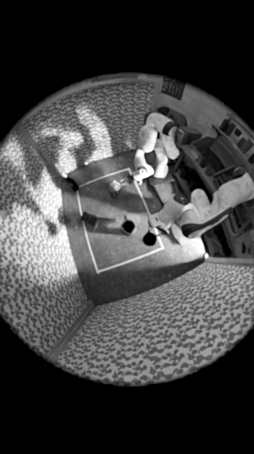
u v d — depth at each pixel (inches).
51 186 32.73
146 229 37.04
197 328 9.67
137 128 32.57
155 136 17.63
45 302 14.65
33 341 5.36
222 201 12.53
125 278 33.90
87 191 40.14
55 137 22.73
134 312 22.16
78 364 5.84
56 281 21.73
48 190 30.23
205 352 4.55
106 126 27.91
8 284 7.94
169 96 41.43
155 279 33.74
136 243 36.15
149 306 22.87
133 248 35.83
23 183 17.19
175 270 34.21
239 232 37.34
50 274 20.69
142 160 28.70
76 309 23.36
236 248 35.85
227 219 38.63
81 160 39.73
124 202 39.00
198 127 46.10
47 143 22.97
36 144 19.94
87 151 36.44
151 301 25.10
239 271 15.82
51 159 30.71
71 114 17.35
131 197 39.38
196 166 45.33
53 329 11.77
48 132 19.09
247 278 11.73
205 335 7.43
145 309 22.06
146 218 37.79
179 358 5.59
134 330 15.09
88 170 42.36
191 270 33.81
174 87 27.73
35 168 22.59
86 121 22.70
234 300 9.91
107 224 37.44
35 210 21.79
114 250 35.72
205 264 32.10
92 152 38.11
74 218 37.99
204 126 40.78
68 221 37.78
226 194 11.95
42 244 21.75
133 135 35.97
